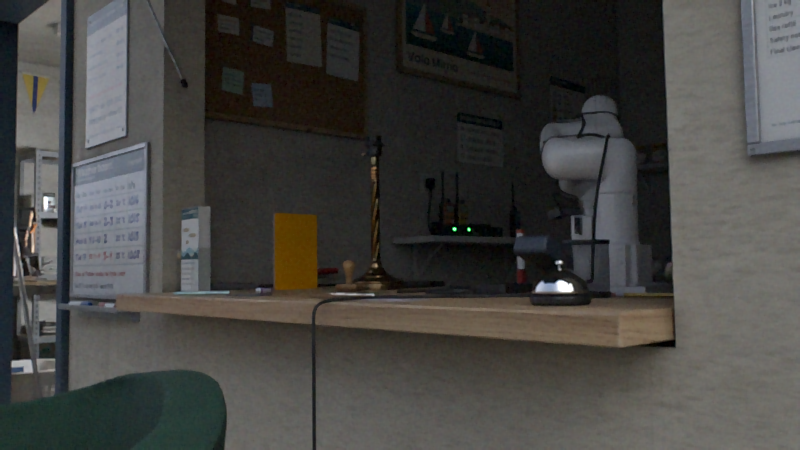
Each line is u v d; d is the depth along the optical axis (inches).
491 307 39.83
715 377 35.25
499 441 44.42
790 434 32.78
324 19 105.55
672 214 37.09
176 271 77.97
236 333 66.08
